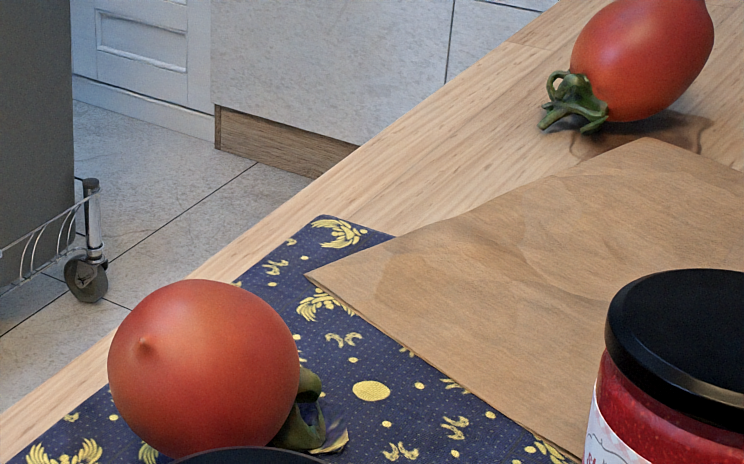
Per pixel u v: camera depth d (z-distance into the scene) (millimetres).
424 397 425
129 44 2570
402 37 2118
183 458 279
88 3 2582
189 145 2522
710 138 606
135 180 2384
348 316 468
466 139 608
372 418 414
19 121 1728
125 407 356
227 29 2342
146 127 2601
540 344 447
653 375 310
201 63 2458
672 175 553
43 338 1913
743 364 309
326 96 2263
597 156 580
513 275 486
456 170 578
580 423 409
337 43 2203
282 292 483
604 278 492
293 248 513
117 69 2607
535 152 594
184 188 2354
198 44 2443
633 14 585
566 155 591
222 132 2477
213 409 346
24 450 401
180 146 2518
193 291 361
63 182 1861
